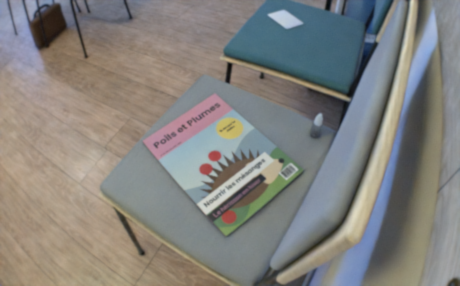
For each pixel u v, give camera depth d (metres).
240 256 0.525
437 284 0.138
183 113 0.726
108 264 0.935
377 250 0.357
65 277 0.887
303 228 0.236
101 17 1.901
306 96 1.410
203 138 0.675
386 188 0.464
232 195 0.593
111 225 1.025
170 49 1.628
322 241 0.225
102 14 1.928
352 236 0.176
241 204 0.581
